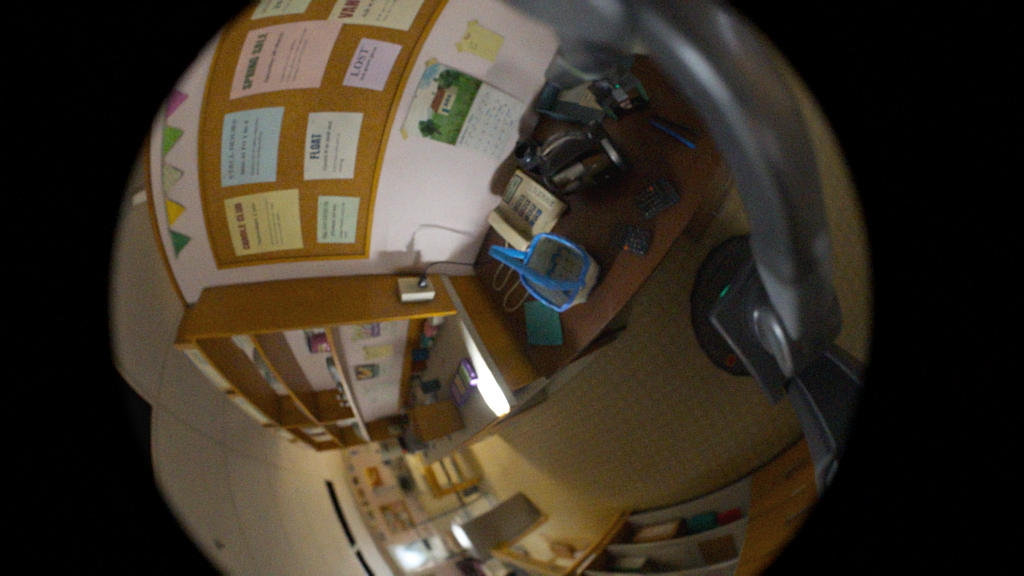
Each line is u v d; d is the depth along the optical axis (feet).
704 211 1.401
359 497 10.101
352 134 1.279
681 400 2.670
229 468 1.104
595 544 2.425
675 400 2.767
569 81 0.714
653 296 3.177
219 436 1.254
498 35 1.019
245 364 1.880
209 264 1.013
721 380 2.092
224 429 1.491
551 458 5.233
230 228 1.026
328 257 1.971
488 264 2.954
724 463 1.640
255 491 1.475
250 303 1.400
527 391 3.585
